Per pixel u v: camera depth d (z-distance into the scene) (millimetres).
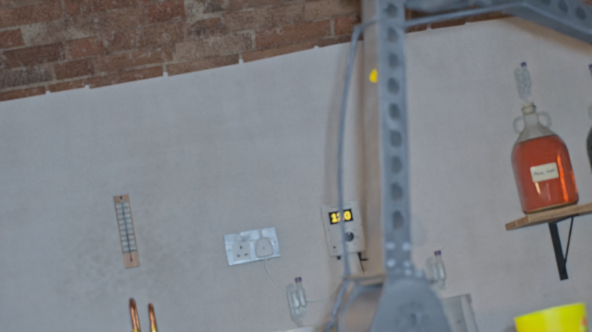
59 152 2783
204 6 2738
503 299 2833
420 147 2889
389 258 922
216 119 2844
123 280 2737
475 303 2823
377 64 969
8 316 2687
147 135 2816
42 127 2790
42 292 2708
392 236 929
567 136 2941
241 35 2827
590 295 2860
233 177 2819
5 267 2710
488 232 2864
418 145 2889
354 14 2869
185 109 2840
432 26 2952
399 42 983
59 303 2708
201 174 2812
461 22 2963
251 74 2878
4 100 2790
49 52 2719
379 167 944
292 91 2881
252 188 2819
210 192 2805
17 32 2651
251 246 2743
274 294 2772
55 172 2771
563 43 2994
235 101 2859
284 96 2876
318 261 2800
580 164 2929
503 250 2858
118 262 2744
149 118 2826
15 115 2789
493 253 2854
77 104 2812
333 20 2865
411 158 2880
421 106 2911
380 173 941
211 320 2741
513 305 2832
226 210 2800
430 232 2847
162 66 2841
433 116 2909
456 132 2908
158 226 2773
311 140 2860
